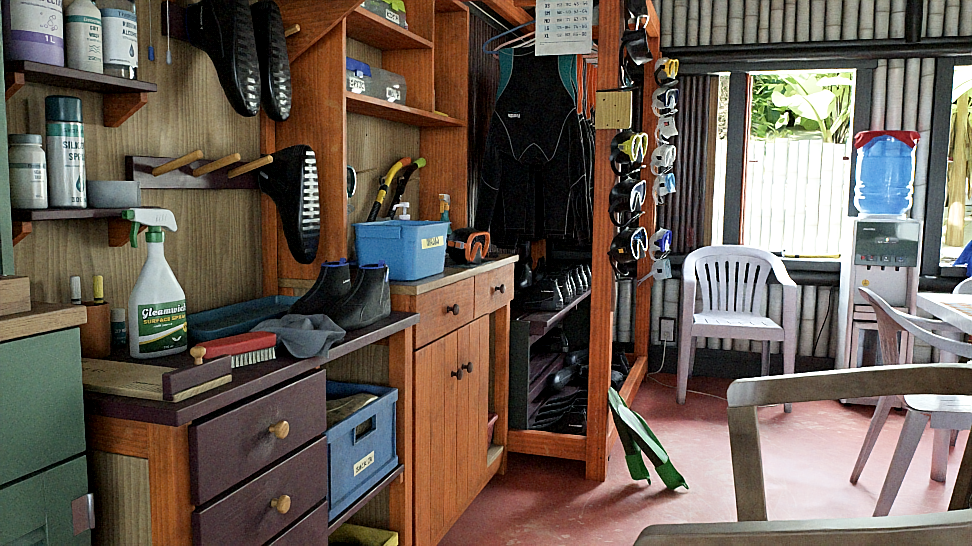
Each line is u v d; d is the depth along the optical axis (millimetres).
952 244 7014
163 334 1335
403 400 1828
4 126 995
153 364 1284
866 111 4008
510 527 2432
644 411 3720
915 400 2548
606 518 2506
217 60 1534
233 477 1155
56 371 957
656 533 654
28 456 922
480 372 2467
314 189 1830
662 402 3880
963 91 6288
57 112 1230
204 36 1546
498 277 2614
